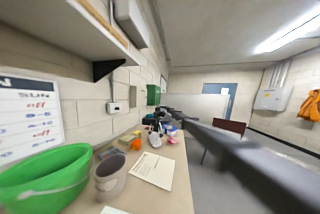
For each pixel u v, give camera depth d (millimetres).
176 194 271
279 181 54
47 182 185
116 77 567
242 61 1860
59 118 305
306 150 1331
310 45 1270
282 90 1631
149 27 980
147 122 1040
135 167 366
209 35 1161
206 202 631
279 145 1543
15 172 209
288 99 1618
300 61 1516
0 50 201
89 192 266
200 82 2608
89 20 182
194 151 1252
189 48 1474
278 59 1711
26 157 246
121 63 363
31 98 242
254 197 65
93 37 234
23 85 228
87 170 283
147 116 1085
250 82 2282
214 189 726
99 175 276
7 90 207
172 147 534
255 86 2266
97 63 397
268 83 1988
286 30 1030
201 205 611
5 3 154
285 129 1617
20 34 222
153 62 1247
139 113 972
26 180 229
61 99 314
